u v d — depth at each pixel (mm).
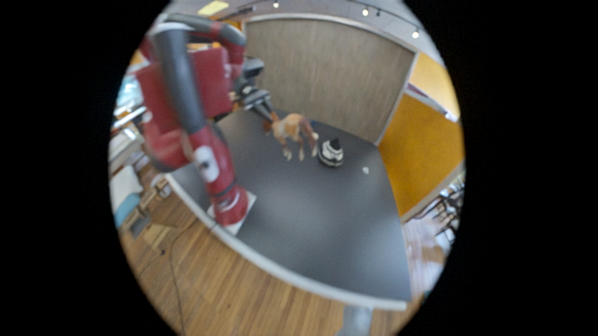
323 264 407
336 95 1039
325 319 706
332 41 761
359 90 909
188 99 189
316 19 692
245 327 623
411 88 2435
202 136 256
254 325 648
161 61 116
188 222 1164
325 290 341
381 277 345
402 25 1312
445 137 520
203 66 199
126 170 669
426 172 714
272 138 963
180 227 1094
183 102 182
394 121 1459
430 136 706
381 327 557
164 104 184
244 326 627
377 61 689
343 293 328
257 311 735
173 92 159
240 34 278
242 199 534
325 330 638
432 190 604
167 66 127
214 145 311
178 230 1062
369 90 863
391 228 501
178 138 263
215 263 952
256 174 699
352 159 886
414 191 832
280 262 407
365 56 715
